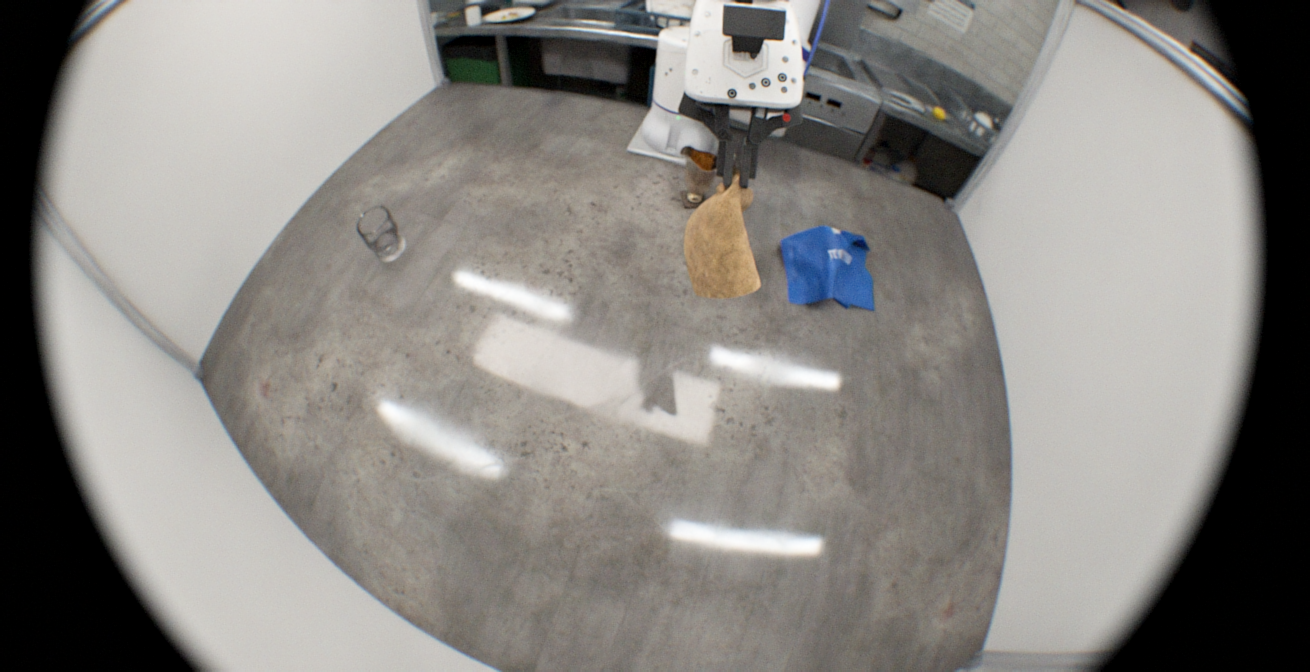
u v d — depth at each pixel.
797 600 0.314
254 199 0.532
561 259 0.662
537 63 2.341
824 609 0.297
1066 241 0.408
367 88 0.816
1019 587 0.170
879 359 0.567
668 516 0.404
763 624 0.293
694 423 0.491
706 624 0.299
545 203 0.752
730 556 0.367
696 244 0.353
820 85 1.302
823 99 1.344
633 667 0.249
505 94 1.066
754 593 0.328
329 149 0.754
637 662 0.255
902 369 0.553
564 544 0.367
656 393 0.518
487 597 0.298
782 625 0.289
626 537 0.382
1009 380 0.508
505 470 0.423
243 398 0.367
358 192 0.745
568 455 0.449
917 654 0.187
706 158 0.734
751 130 0.288
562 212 0.738
